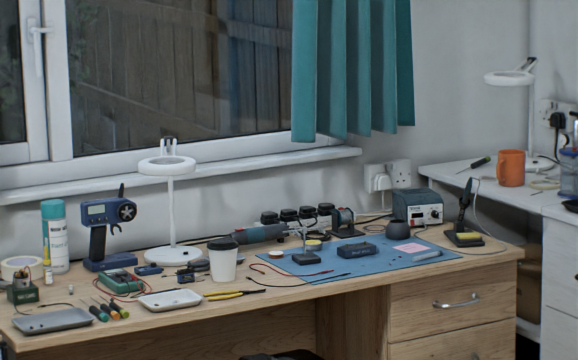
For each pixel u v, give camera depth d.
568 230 3.740
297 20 3.912
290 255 3.832
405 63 4.148
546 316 3.873
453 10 4.303
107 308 3.374
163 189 3.957
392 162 4.263
